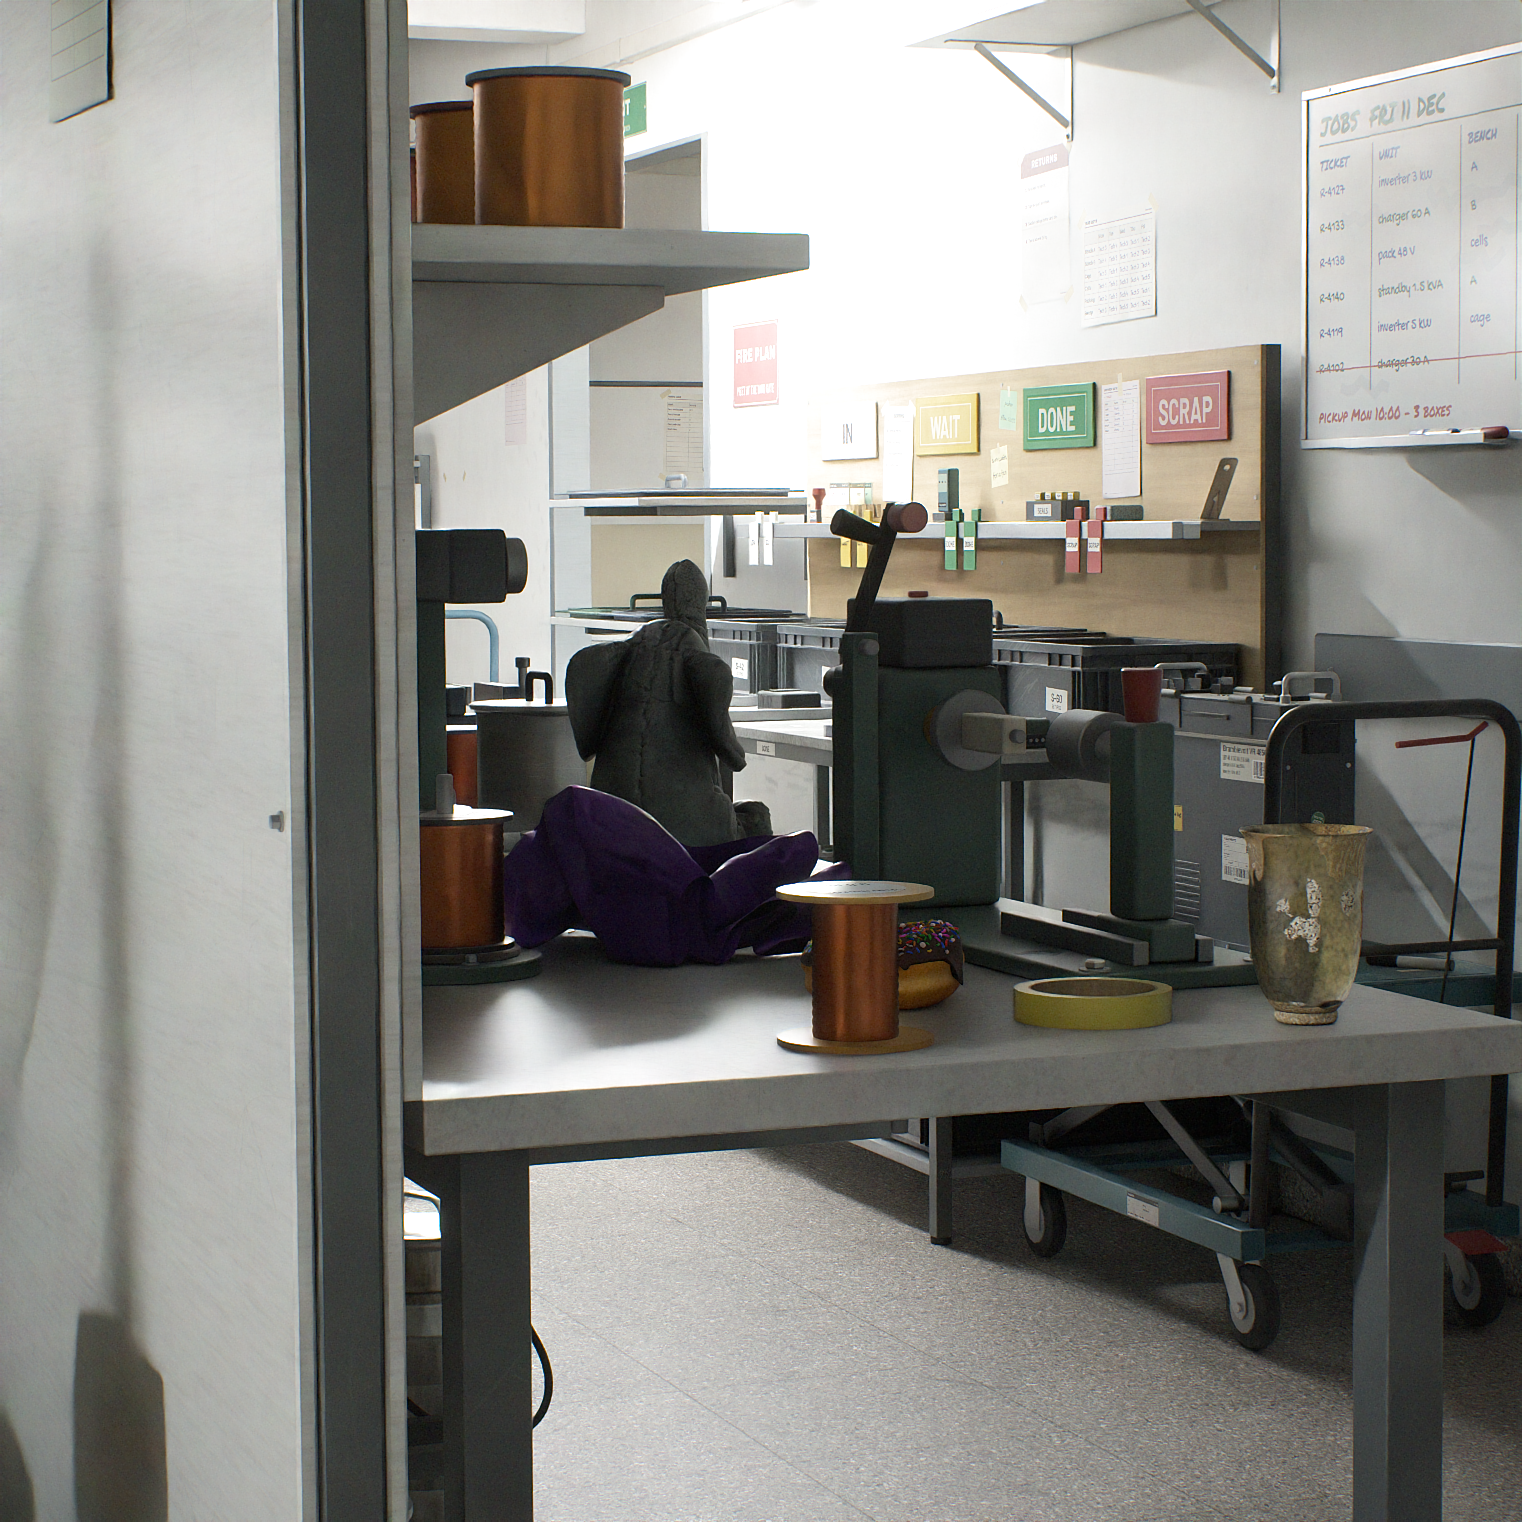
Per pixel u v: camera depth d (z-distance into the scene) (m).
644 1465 4.420
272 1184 1.837
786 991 2.235
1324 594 5.825
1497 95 5.283
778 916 2.434
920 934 2.146
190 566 1.978
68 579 2.340
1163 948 2.244
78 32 2.233
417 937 1.815
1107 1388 4.795
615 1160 6.538
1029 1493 4.281
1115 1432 4.564
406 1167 2.000
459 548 2.302
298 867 1.785
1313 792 5.210
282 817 1.786
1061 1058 1.958
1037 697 6.060
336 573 1.781
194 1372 2.039
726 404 8.408
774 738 6.343
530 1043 2.019
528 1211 1.879
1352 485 5.731
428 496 10.761
